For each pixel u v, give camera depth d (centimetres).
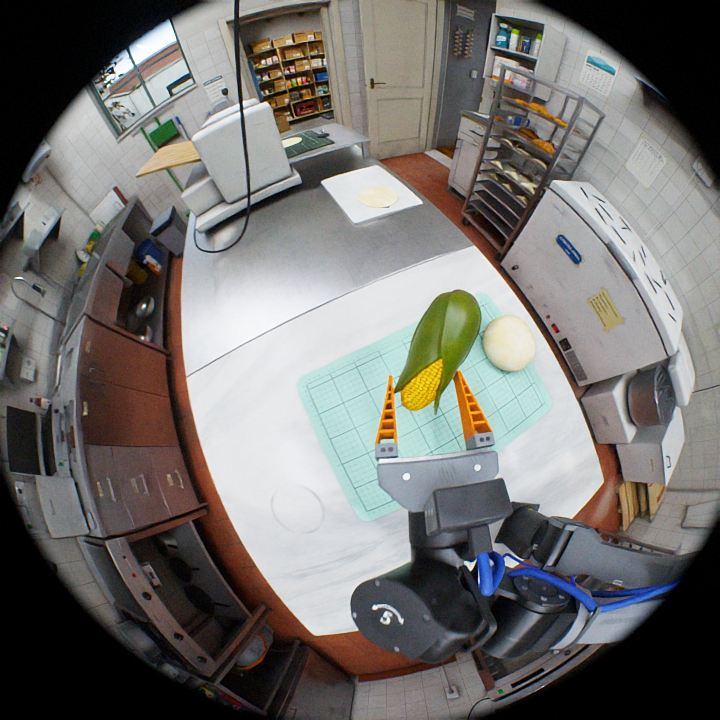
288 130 288.3
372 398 38.9
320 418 38.2
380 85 117.1
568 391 36.8
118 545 28.0
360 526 31.7
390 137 183.9
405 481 15.4
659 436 53.9
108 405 63.9
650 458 56.3
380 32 55.2
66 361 47.8
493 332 36.8
